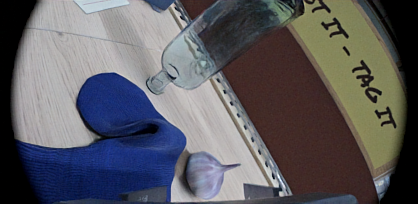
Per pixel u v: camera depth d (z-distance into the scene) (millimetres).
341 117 449
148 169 171
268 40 512
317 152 485
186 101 311
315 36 459
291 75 496
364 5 2168
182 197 196
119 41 247
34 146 103
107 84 183
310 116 485
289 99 505
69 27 184
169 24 432
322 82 462
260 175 403
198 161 204
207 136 307
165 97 268
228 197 264
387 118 398
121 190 137
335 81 450
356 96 430
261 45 523
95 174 128
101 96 170
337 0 422
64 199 102
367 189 427
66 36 176
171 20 457
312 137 487
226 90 462
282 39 495
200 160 205
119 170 146
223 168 207
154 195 108
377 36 389
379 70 397
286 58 497
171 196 185
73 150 125
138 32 300
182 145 200
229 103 449
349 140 444
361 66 417
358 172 438
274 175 430
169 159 201
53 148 115
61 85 148
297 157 511
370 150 423
